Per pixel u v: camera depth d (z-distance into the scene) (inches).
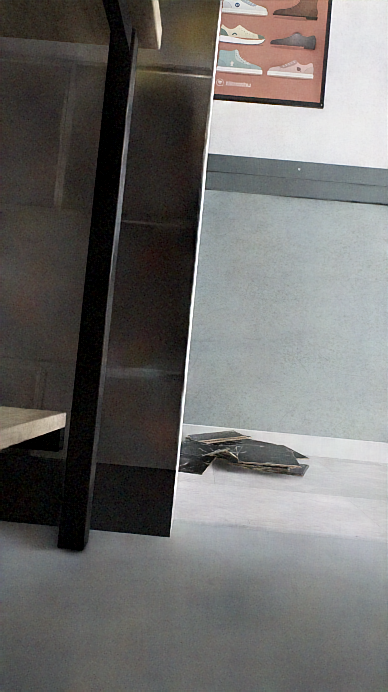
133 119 33.86
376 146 79.58
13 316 33.36
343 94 80.00
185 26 34.12
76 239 33.55
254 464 58.65
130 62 29.97
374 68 80.14
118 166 29.70
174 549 30.29
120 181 29.73
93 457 29.31
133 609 22.20
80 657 18.18
